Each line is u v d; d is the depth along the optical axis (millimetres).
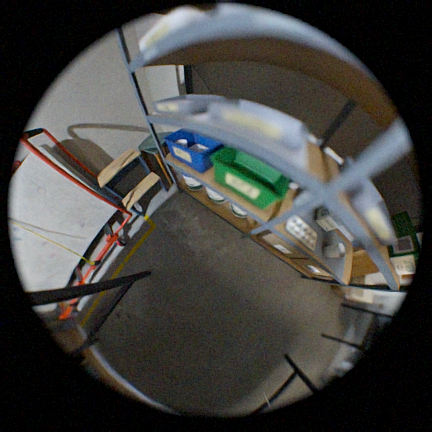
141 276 523
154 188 1011
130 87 327
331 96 112
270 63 127
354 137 142
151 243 757
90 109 225
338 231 416
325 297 542
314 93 144
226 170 375
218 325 503
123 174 682
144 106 281
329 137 213
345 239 390
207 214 912
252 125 182
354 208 132
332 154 255
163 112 282
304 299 569
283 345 369
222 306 580
